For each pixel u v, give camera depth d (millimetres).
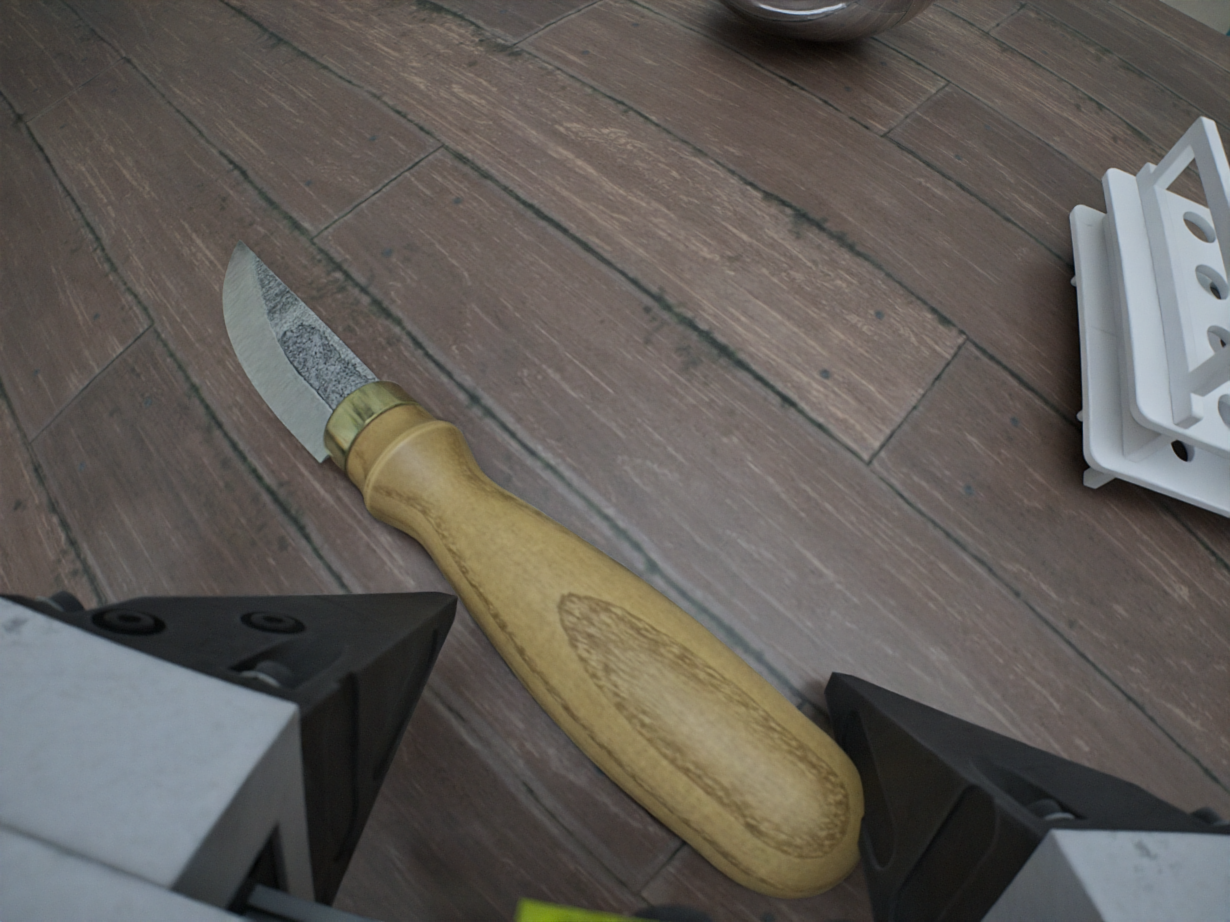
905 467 146
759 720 97
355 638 78
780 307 162
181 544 137
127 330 160
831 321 161
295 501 142
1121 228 133
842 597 135
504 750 123
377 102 193
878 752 93
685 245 169
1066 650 130
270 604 82
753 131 187
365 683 70
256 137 189
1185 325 115
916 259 169
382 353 156
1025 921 52
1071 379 156
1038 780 72
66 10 234
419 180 179
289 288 164
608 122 188
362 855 114
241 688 51
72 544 136
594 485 144
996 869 59
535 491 143
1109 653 129
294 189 179
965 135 191
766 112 191
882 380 155
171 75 207
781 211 175
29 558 135
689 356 156
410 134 187
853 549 139
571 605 106
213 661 58
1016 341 160
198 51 212
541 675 104
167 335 159
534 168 180
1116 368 139
